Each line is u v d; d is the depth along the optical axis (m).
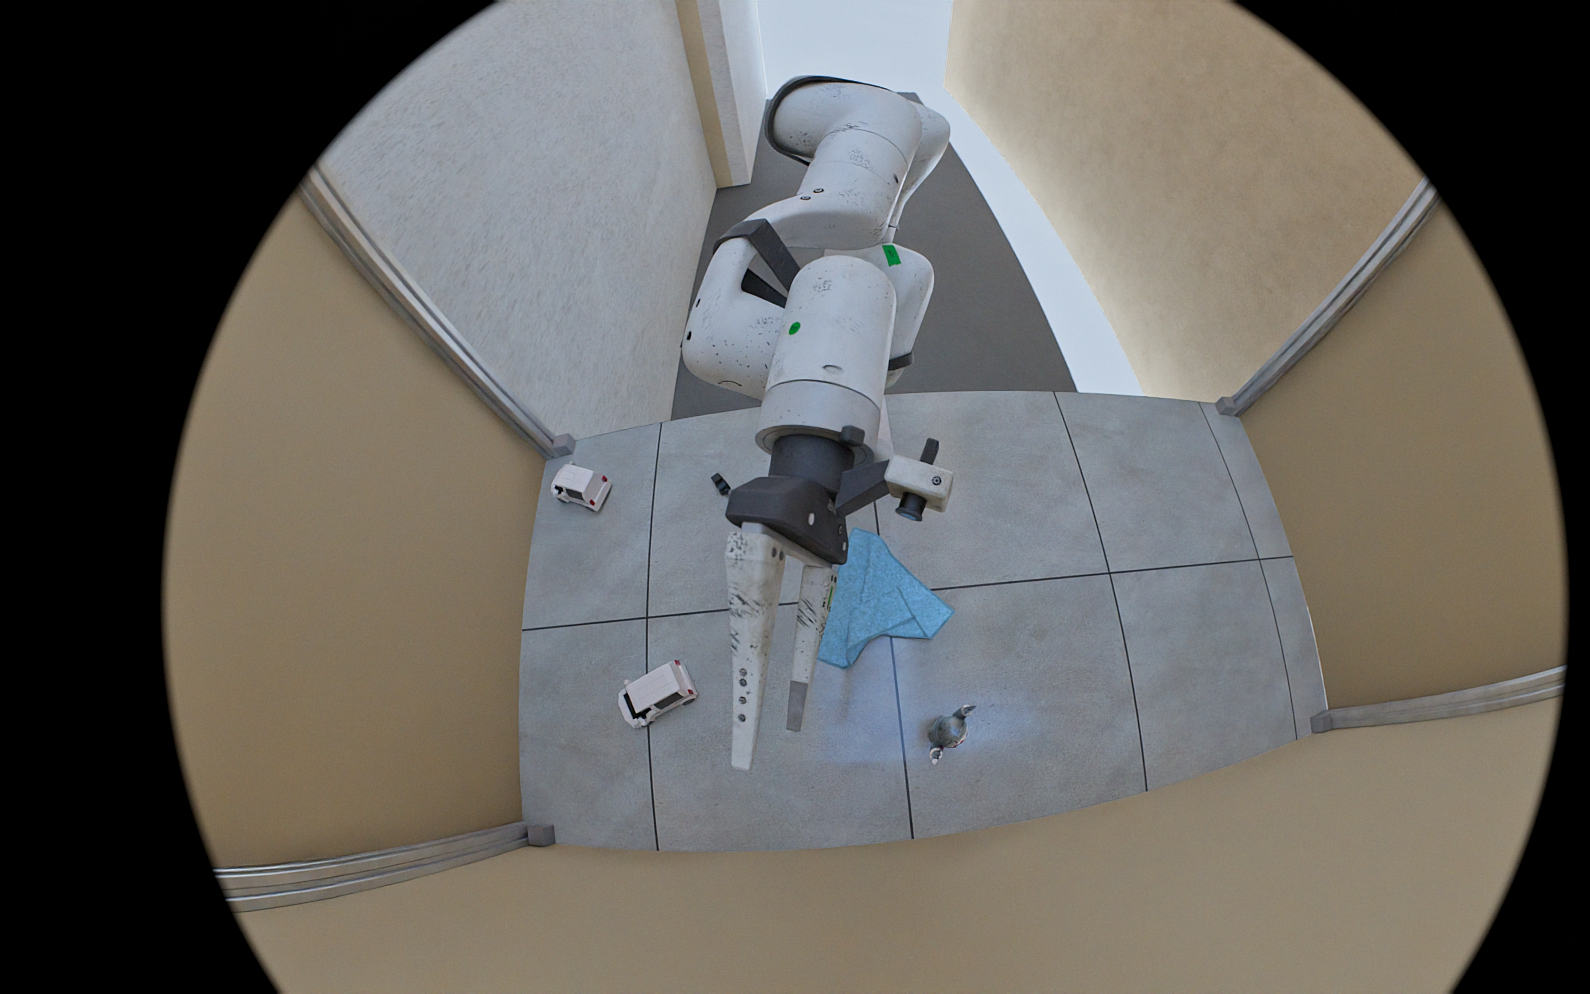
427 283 0.473
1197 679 0.747
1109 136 1.409
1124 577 0.800
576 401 1.062
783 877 0.543
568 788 0.697
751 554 0.192
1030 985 0.241
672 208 1.645
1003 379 1.878
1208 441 0.893
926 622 0.776
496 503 0.708
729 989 0.268
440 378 0.527
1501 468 0.253
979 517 0.830
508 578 0.741
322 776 0.290
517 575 0.771
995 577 0.800
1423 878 0.140
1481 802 0.152
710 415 0.895
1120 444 0.881
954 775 0.711
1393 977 0.088
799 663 0.306
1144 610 0.783
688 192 1.838
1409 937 0.104
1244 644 0.764
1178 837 0.444
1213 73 0.661
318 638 0.319
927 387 1.858
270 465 0.233
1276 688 0.738
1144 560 0.810
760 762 0.717
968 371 1.887
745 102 2.055
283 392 0.231
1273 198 0.782
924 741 0.727
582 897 0.434
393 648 0.450
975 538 0.819
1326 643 0.728
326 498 0.331
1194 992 0.176
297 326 0.222
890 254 0.465
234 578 0.191
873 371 0.247
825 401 0.232
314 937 0.149
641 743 0.722
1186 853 0.391
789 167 2.480
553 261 0.853
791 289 0.252
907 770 0.714
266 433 0.218
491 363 0.701
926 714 0.738
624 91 0.939
